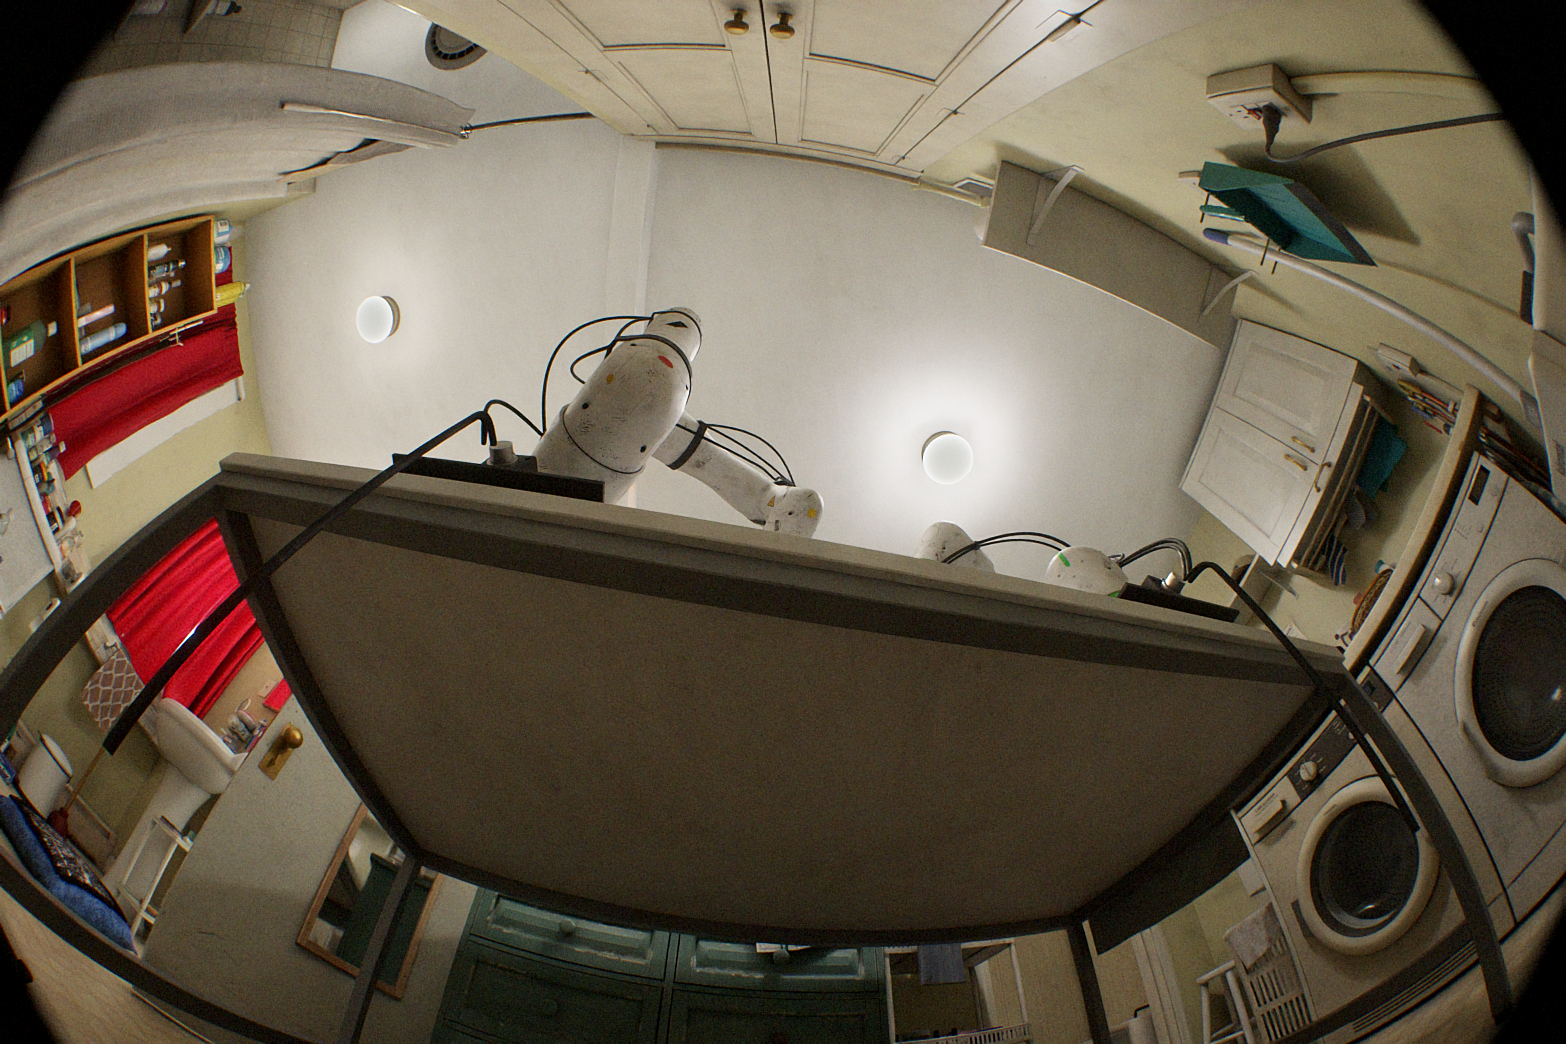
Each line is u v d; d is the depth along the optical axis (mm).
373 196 1227
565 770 619
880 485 1925
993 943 1123
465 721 577
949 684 505
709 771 599
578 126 1195
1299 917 609
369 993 572
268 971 506
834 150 1108
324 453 1839
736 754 577
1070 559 713
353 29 732
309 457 1846
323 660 538
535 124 1173
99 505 738
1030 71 410
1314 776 740
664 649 486
